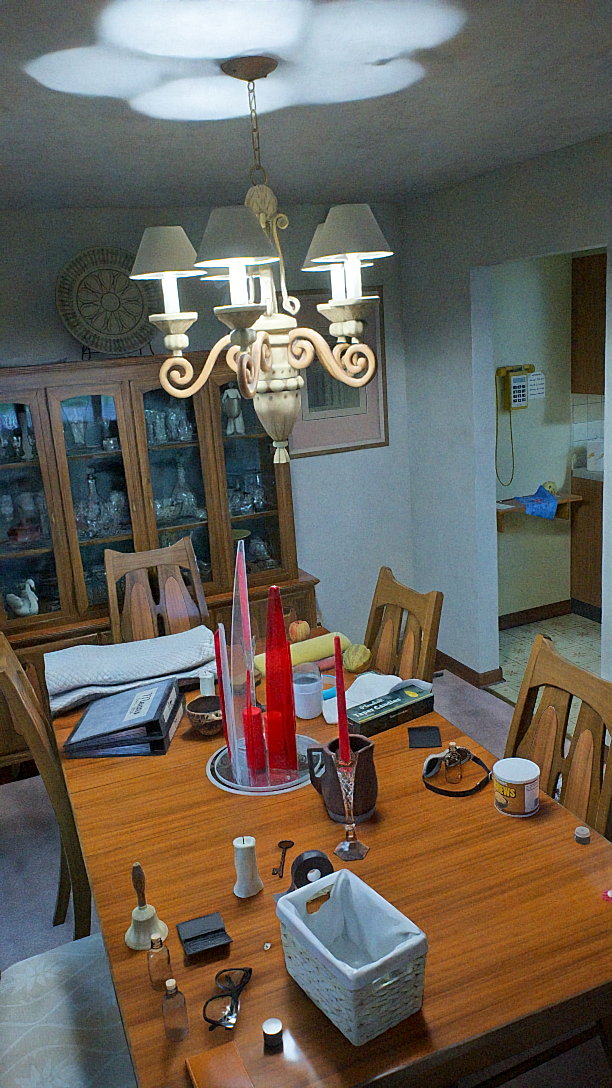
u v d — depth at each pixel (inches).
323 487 174.20
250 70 74.40
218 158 113.66
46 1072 64.23
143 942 62.30
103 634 144.01
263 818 77.90
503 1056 54.84
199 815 79.24
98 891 69.27
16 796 141.79
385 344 173.42
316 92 85.82
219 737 94.37
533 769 75.79
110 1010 69.31
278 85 82.38
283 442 83.41
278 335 79.84
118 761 90.70
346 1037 52.89
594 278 182.39
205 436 145.30
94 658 107.30
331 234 72.61
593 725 76.62
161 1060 52.48
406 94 89.18
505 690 167.59
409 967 53.18
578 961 57.86
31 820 134.16
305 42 70.73
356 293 75.28
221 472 147.92
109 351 141.75
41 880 118.72
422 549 182.32
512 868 68.13
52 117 87.48
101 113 87.40
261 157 115.15
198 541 164.31
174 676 105.50
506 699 163.35
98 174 118.05
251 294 80.17
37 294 144.68
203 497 162.93
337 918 59.18
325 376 168.76
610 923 61.20
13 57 68.91
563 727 80.59
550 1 65.73
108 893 68.92
